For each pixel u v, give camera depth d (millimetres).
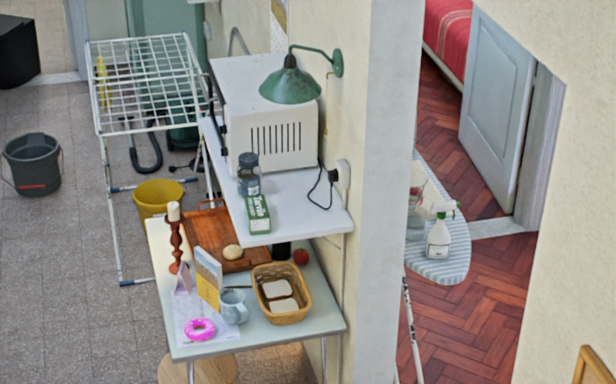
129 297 4255
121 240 4632
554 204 1510
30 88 6070
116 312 4162
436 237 3039
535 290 1624
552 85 4254
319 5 2825
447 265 3060
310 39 2999
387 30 2372
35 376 3815
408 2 2343
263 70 3095
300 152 2967
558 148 1471
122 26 6047
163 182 4701
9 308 4180
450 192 5036
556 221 1512
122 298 4246
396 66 2439
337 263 3062
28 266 4445
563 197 1477
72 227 4725
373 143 2558
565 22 1395
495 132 4896
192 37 5556
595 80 1335
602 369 1409
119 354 3932
